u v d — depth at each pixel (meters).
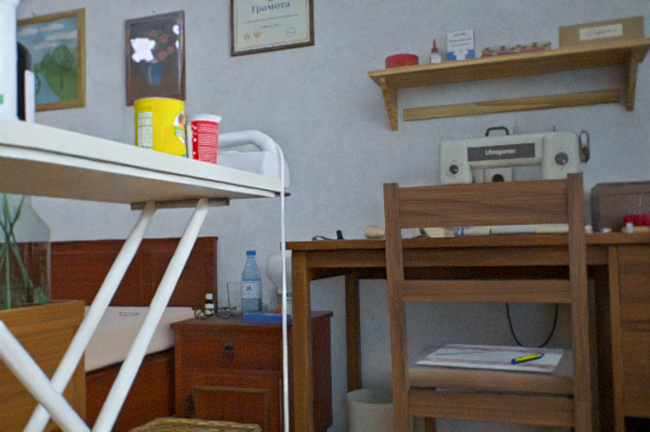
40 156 0.622
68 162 0.658
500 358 1.489
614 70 1.917
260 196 1.134
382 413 1.838
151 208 1.141
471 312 2.039
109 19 2.551
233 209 2.339
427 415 1.384
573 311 1.265
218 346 1.888
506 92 2.022
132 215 2.488
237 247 2.329
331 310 2.200
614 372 1.400
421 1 2.123
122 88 2.521
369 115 2.173
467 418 1.355
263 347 1.838
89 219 2.557
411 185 2.117
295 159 2.261
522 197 1.288
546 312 1.963
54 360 1.191
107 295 1.017
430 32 2.110
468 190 1.323
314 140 2.239
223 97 2.366
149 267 2.397
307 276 1.670
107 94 2.545
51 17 2.633
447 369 1.411
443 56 2.093
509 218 1.300
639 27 1.737
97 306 0.999
